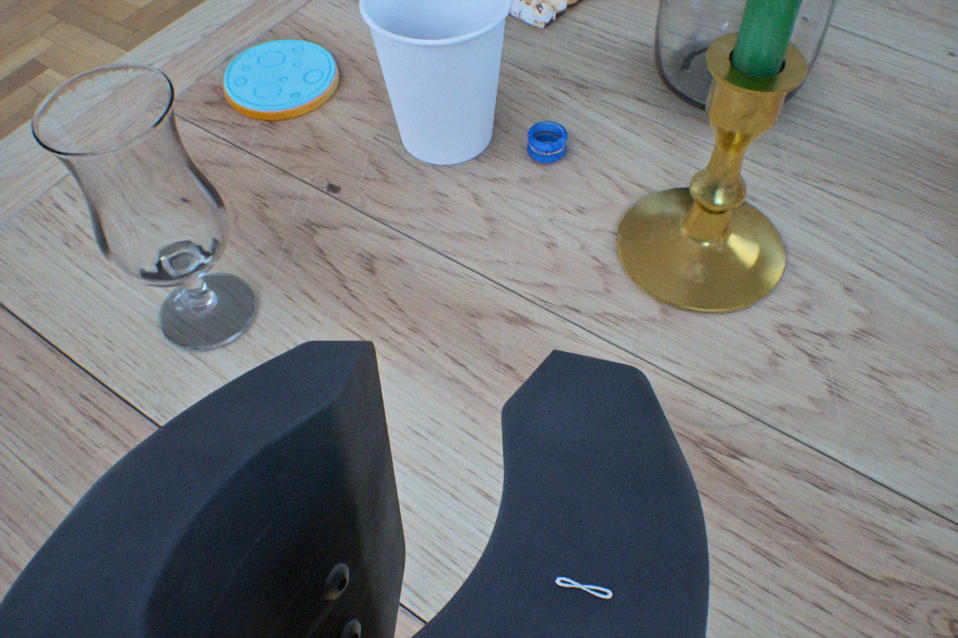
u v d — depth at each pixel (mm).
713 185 375
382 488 151
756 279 402
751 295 398
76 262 427
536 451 103
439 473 349
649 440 107
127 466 102
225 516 100
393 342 391
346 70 521
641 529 89
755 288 400
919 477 342
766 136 474
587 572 83
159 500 95
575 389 120
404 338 392
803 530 330
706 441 355
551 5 542
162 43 544
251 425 111
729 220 397
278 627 117
